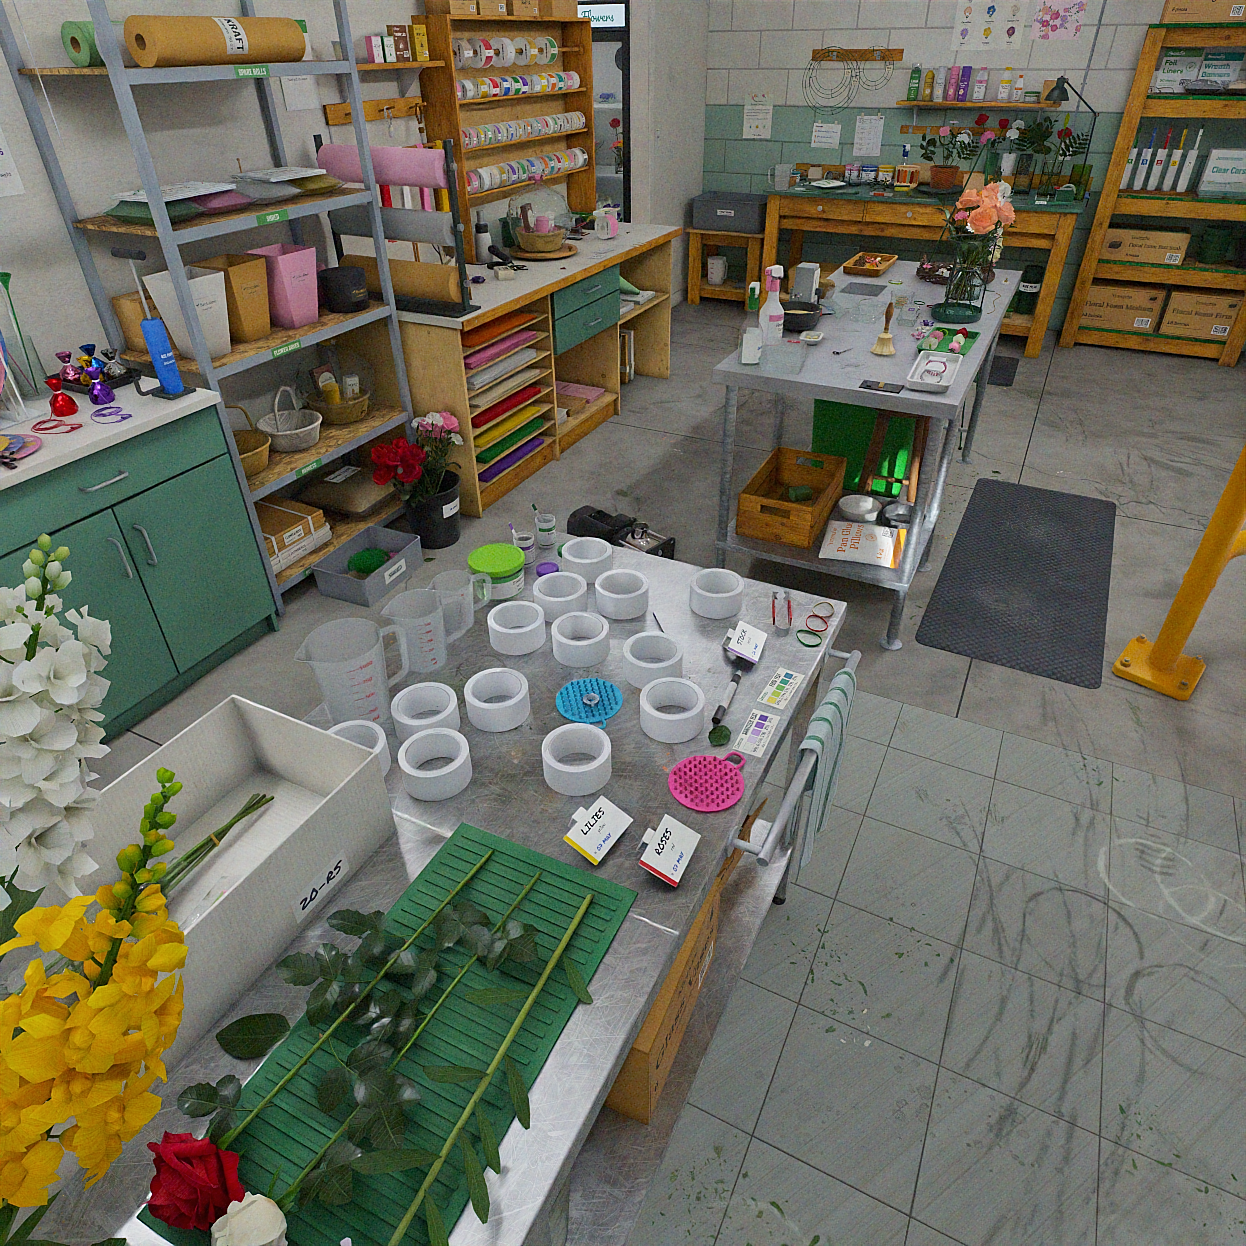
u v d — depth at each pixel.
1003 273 3.650
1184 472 4.042
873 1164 1.584
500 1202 0.775
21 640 0.346
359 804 1.055
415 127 3.709
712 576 1.596
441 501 3.378
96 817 1.011
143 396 2.501
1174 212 5.052
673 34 5.564
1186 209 5.019
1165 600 3.137
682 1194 1.547
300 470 3.025
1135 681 2.736
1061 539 3.504
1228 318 5.213
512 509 3.806
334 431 3.296
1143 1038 1.776
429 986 0.928
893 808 2.311
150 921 0.290
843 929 2.000
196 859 1.100
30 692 0.344
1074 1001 1.845
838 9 5.588
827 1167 1.581
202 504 2.600
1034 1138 1.618
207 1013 0.904
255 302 2.807
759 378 2.595
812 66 5.824
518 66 4.207
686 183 6.306
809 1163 1.587
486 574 1.553
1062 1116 1.650
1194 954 1.936
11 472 2.067
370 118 3.447
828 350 2.789
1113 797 2.335
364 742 1.263
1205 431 4.451
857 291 3.564
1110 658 2.851
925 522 3.122
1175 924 2.001
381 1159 0.742
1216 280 5.129
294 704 2.703
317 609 3.154
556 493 3.934
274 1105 0.844
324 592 3.211
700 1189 1.553
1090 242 5.287
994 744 2.514
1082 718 2.604
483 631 1.522
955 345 2.724
